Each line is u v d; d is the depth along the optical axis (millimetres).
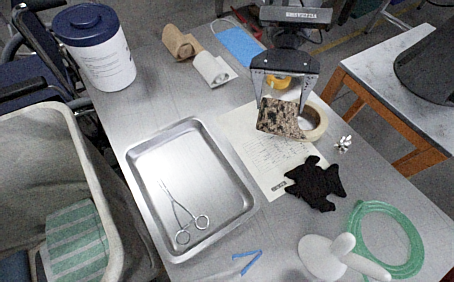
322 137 537
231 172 473
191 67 642
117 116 552
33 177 755
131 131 531
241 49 683
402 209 457
